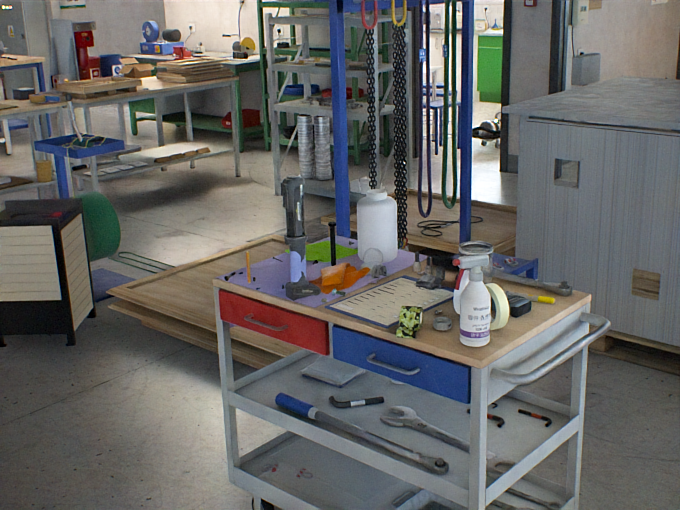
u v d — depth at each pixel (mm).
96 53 13452
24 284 4289
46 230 4201
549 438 2452
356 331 2347
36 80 11627
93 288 5101
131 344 4378
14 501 3115
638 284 4609
